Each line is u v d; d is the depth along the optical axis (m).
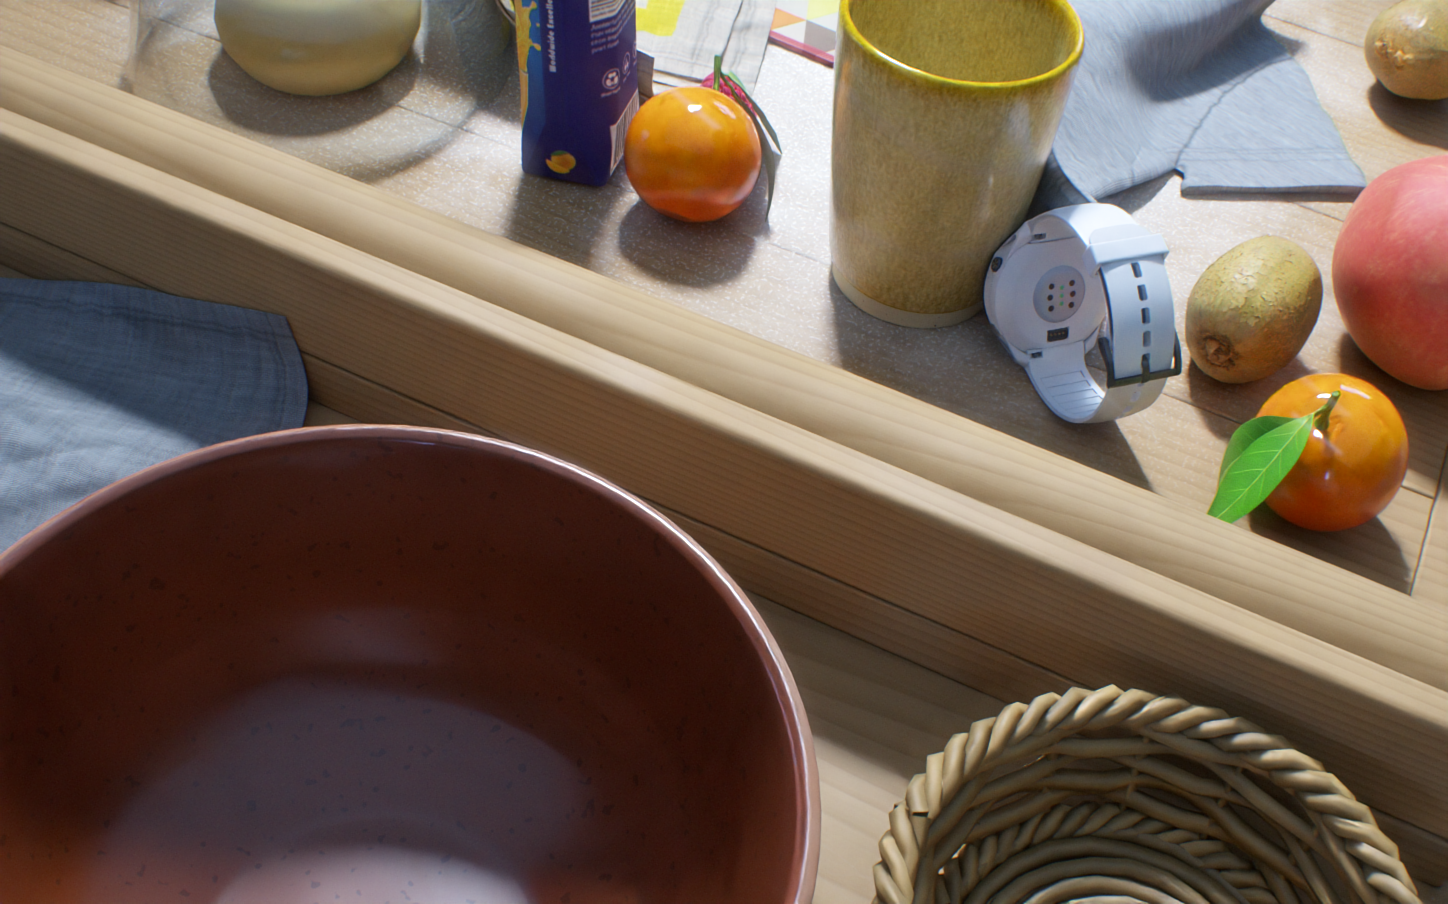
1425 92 0.708
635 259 0.619
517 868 0.466
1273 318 0.564
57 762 0.435
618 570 0.446
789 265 0.624
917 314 0.598
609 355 0.519
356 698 0.480
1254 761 0.464
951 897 0.468
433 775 0.478
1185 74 0.718
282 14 0.639
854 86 0.542
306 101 0.671
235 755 0.468
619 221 0.633
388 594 0.474
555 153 0.634
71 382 0.586
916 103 0.526
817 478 0.497
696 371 0.527
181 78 0.676
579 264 0.615
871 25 0.575
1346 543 0.551
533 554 0.458
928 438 0.511
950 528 0.485
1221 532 0.494
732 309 0.605
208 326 0.584
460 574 0.469
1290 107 0.710
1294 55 0.749
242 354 0.584
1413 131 0.716
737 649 0.416
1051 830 0.485
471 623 0.477
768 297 0.611
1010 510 0.501
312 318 0.558
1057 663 0.501
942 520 0.485
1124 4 0.690
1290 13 0.773
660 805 0.454
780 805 0.392
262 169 0.574
